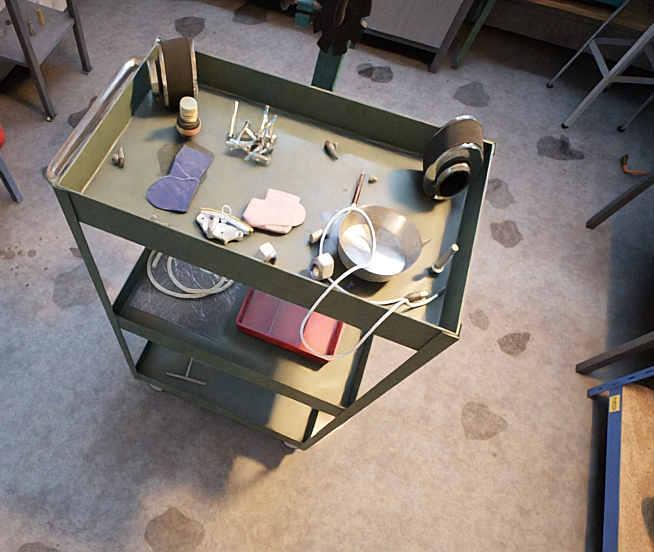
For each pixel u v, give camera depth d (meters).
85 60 1.884
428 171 0.587
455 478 1.299
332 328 0.930
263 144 0.622
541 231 1.664
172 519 1.234
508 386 1.417
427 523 1.248
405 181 0.639
